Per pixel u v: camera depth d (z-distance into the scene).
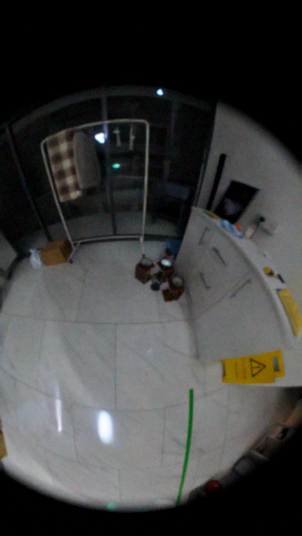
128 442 0.362
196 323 0.827
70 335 0.904
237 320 0.390
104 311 1.034
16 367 0.642
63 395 0.592
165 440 0.350
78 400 0.586
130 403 0.596
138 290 1.150
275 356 0.212
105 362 0.790
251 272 0.296
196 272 0.822
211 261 0.606
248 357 0.426
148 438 0.382
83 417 0.494
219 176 0.390
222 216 0.534
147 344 0.868
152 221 1.975
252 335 0.276
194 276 0.861
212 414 0.421
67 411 0.506
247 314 0.325
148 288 1.161
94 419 0.495
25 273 1.400
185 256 0.989
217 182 0.452
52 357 0.776
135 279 1.226
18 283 1.286
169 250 1.181
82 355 0.813
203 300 0.738
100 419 0.500
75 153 0.279
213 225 0.498
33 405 0.456
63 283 1.228
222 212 0.521
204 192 0.765
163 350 0.833
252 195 0.221
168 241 1.353
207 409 0.468
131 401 0.607
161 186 1.229
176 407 0.542
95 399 0.607
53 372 0.700
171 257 1.169
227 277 0.471
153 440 0.364
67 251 1.428
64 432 0.360
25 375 0.621
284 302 0.148
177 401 0.573
